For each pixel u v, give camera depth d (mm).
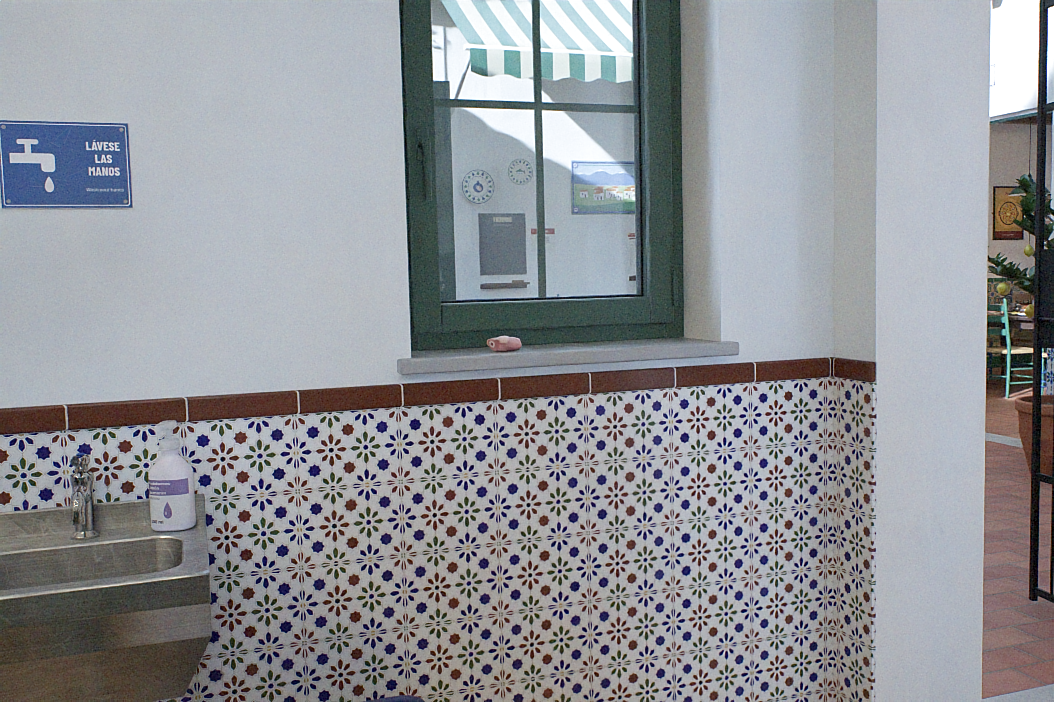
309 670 1899
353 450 1898
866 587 2184
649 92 2223
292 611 1880
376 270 1896
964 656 2462
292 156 1829
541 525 2041
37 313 1704
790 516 2247
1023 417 5756
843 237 2210
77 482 1674
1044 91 3466
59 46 1687
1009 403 8801
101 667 1474
